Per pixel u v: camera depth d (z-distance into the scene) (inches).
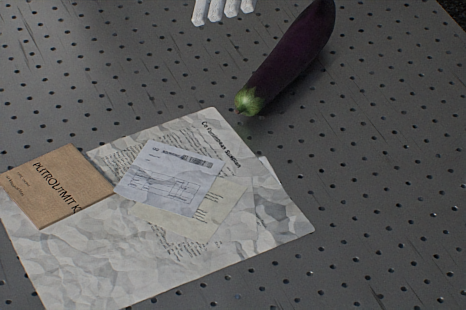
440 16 58.59
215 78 54.82
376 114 53.29
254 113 51.93
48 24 57.39
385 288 46.04
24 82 54.27
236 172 50.36
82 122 52.43
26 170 49.93
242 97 51.67
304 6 58.94
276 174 50.38
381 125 52.77
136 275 46.15
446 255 47.35
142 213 48.47
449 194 49.79
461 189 50.02
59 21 57.58
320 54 56.26
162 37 57.05
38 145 51.30
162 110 53.13
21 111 52.85
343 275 46.45
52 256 46.75
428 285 46.21
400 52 56.50
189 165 50.55
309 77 55.03
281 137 52.05
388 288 46.04
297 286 45.99
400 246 47.87
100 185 49.40
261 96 51.86
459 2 105.87
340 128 52.57
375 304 45.46
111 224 48.04
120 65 55.32
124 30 57.21
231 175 50.22
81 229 47.82
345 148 51.64
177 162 50.65
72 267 46.37
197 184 49.70
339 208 49.04
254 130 52.33
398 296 45.77
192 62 55.61
